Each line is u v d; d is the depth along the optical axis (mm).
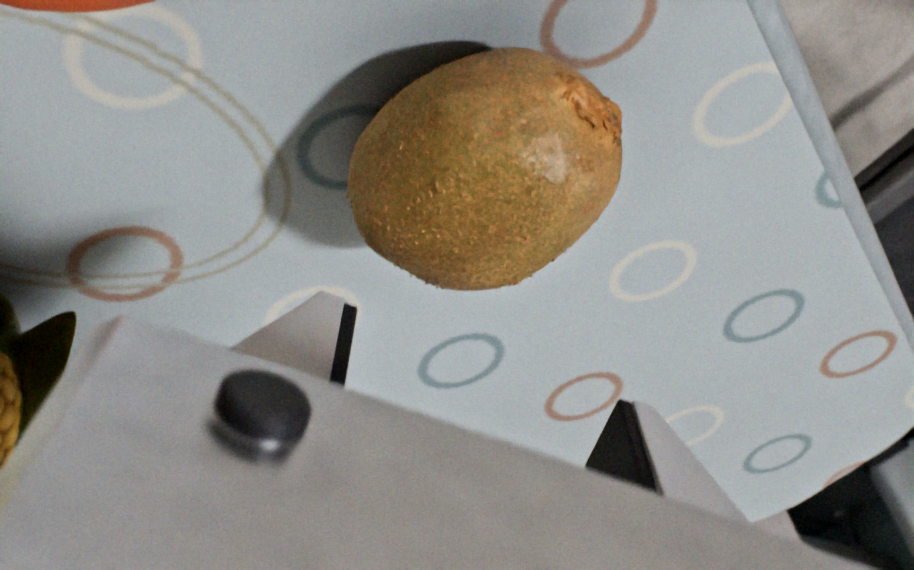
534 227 215
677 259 310
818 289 338
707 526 84
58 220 246
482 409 345
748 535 85
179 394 73
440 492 74
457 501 74
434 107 213
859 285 342
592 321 323
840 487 2619
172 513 63
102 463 64
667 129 270
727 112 270
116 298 268
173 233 257
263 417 71
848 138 1677
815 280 334
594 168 215
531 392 344
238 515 64
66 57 215
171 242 259
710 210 297
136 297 270
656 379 356
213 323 284
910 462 2425
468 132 208
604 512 80
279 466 70
